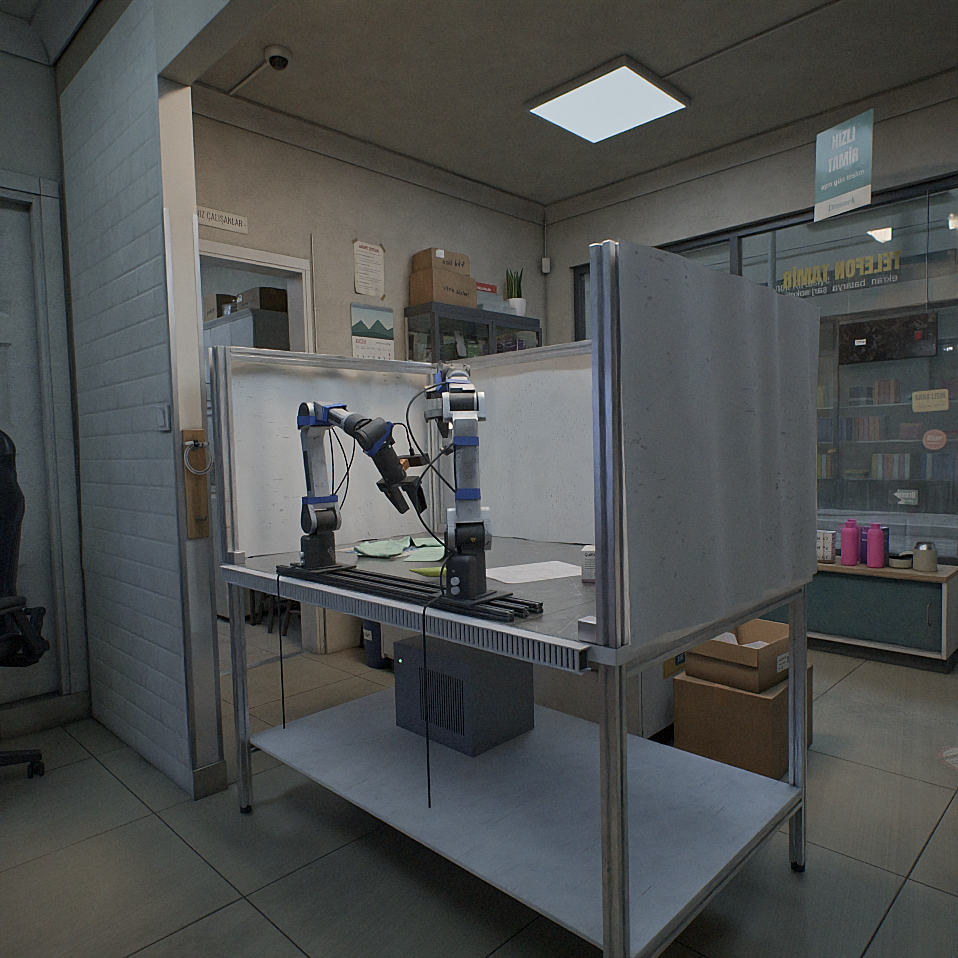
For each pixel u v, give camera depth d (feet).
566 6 8.945
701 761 6.396
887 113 11.587
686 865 4.841
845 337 12.351
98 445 8.969
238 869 6.183
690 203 14.172
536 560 6.631
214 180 11.034
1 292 9.234
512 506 8.320
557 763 6.433
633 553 3.728
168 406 7.259
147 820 7.051
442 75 10.530
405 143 12.856
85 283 8.954
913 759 7.922
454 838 5.251
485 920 5.435
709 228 13.920
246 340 15.461
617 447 3.707
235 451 7.226
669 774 6.164
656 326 3.834
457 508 4.744
